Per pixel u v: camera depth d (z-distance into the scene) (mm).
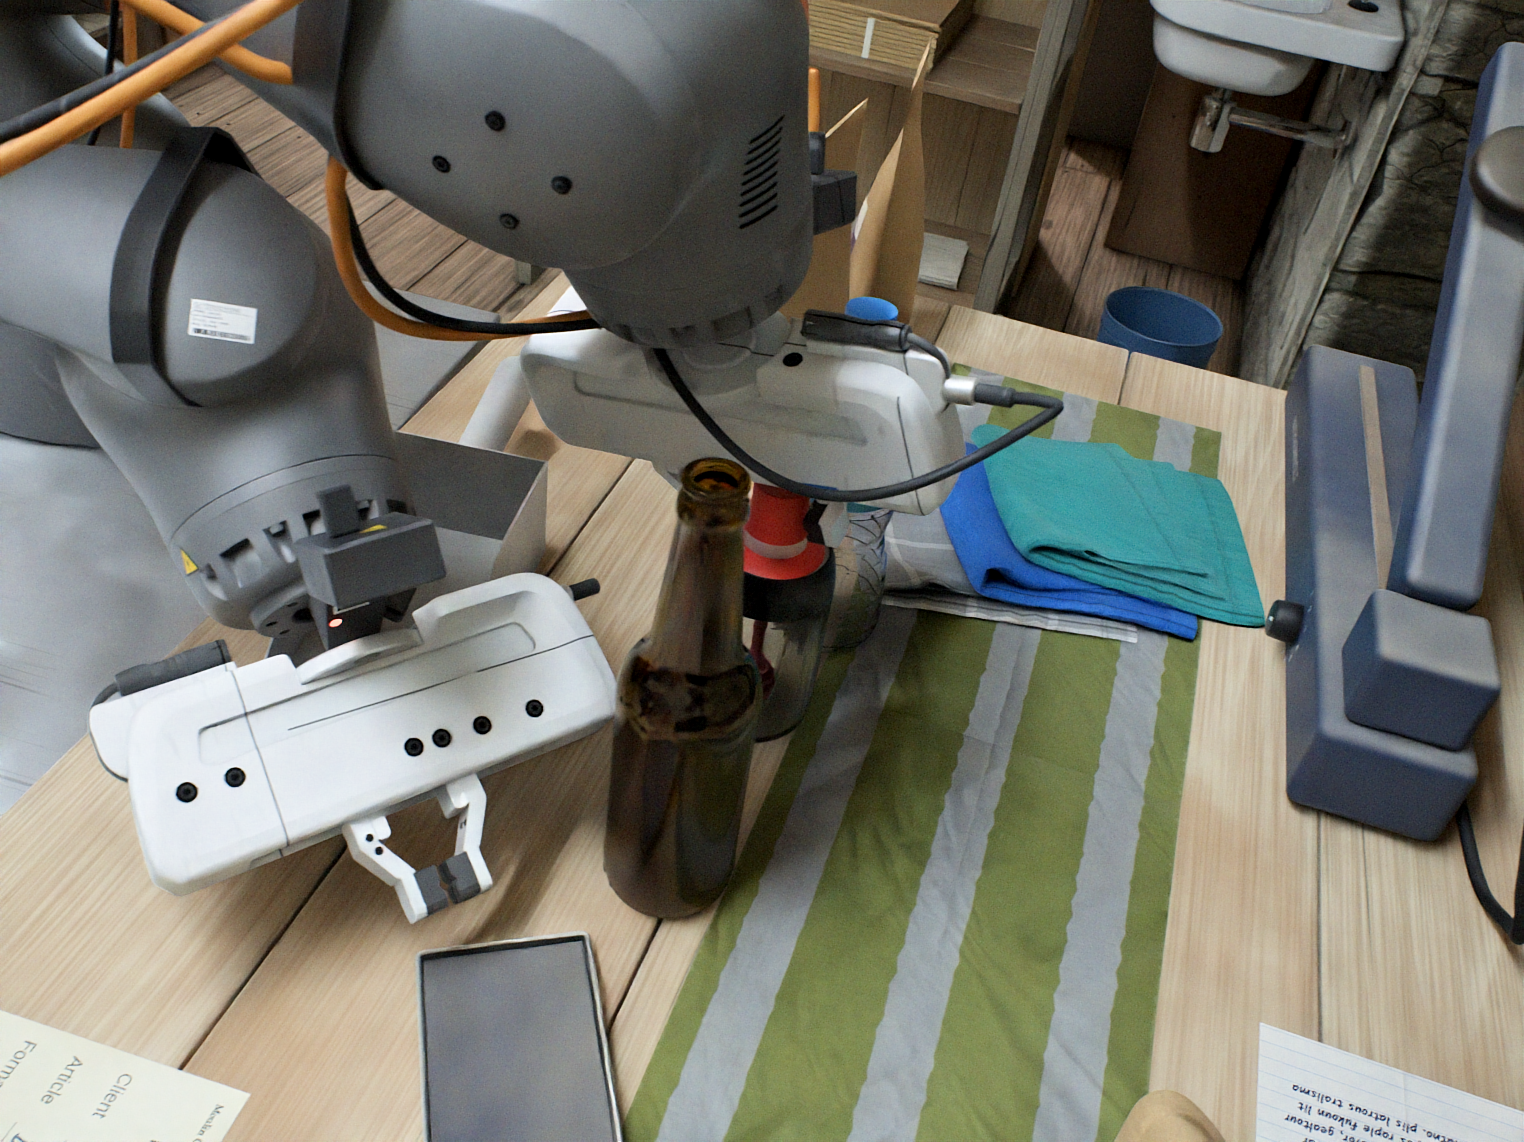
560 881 634
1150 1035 607
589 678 604
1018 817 697
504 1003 568
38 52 905
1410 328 2231
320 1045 557
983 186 2982
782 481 557
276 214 544
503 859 640
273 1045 554
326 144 430
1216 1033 613
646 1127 546
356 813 547
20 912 587
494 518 809
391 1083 548
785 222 499
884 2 2417
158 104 976
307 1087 542
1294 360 2331
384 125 412
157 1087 534
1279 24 2097
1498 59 801
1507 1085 611
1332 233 2279
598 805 672
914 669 774
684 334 522
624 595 796
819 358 551
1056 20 2255
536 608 603
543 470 771
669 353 586
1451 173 2077
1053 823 697
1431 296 2207
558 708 594
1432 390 736
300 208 3023
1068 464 919
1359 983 645
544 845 649
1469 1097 603
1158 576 843
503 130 402
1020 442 935
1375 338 2256
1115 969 632
